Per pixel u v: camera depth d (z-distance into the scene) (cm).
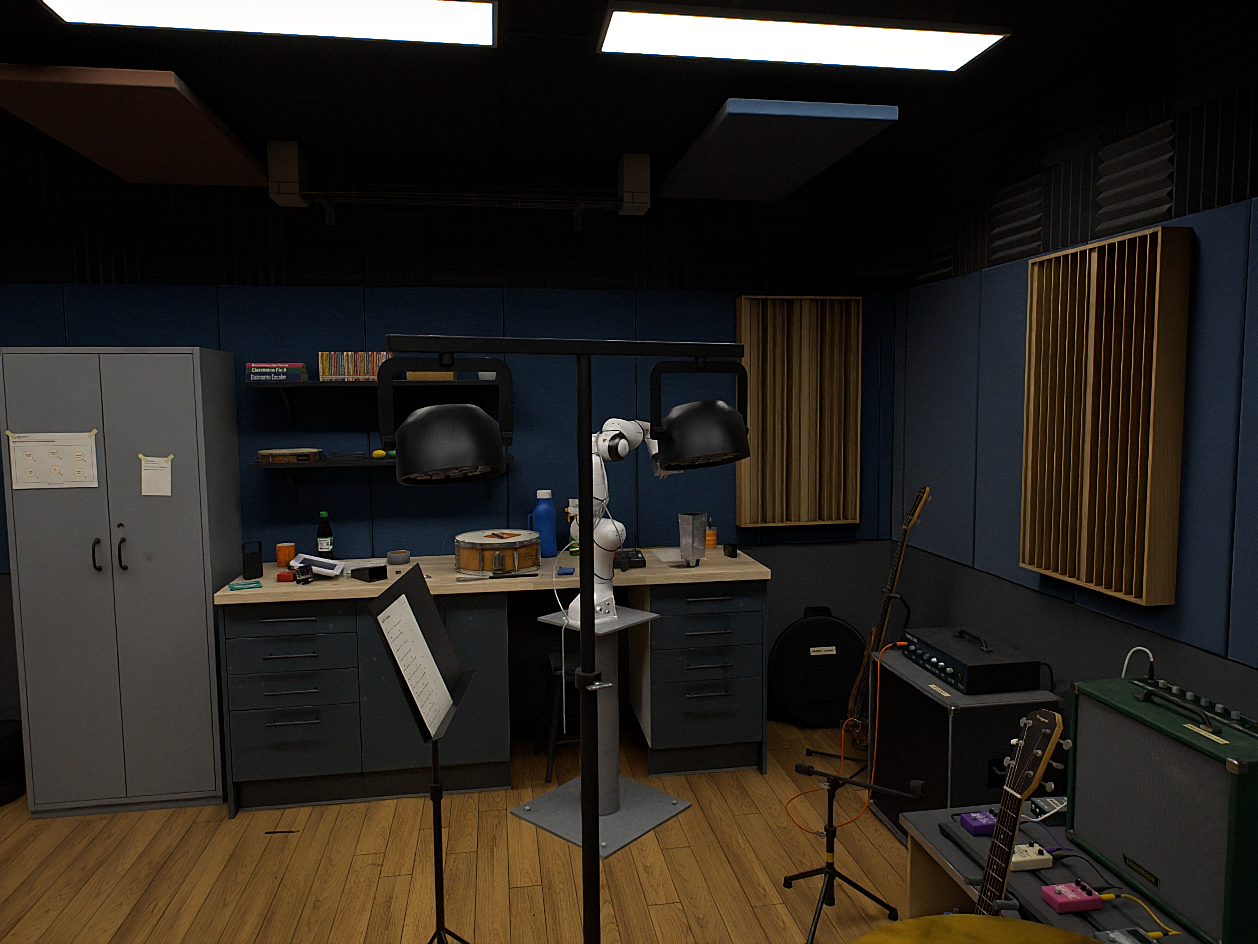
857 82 291.8
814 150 319.5
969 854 226.3
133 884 285.8
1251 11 220.1
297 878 288.5
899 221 389.0
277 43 255.1
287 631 327.0
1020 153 316.7
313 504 380.6
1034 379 295.8
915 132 348.3
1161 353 241.4
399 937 256.4
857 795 344.0
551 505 384.2
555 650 404.0
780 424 407.4
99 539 325.2
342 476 381.6
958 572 365.3
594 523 317.8
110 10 226.8
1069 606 295.0
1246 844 182.3
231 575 358.7
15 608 322.7
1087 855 228.9
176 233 363.1
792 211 405.2
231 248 368.0
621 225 394.2
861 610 427.6
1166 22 246.0
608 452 318.1
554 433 395.4
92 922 265.2
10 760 368.5
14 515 320.0
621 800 339.2
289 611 326.5
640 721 379.8
